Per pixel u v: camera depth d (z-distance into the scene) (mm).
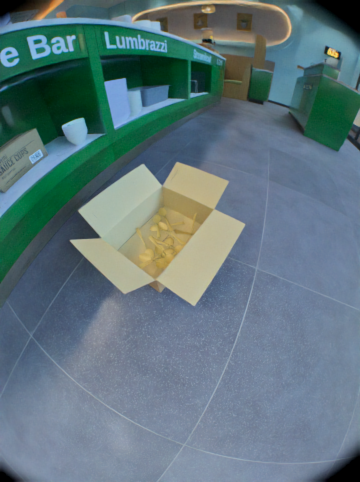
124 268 392
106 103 575
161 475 175
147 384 348
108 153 774
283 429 222
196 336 420
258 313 441
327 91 859
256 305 456
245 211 677
